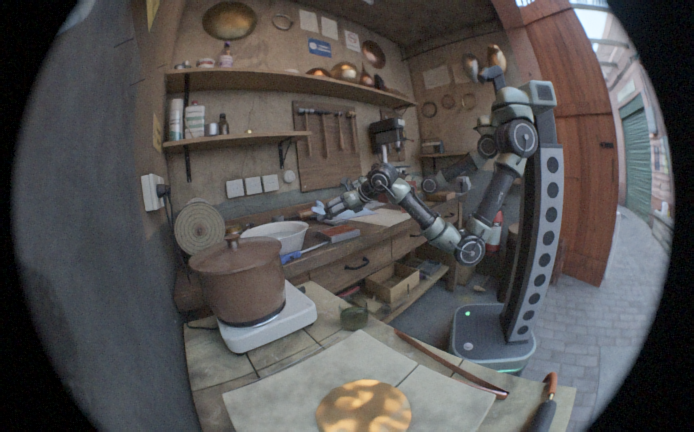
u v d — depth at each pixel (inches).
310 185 50.23
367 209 48.19
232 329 12.16
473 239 21.03
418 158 80.63
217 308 11.65
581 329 22.32
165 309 11.71
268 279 13.00
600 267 29.50
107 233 5.66
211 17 28.29
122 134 8.25
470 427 3.71
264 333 12.58
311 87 44.53
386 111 66.09
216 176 37.11
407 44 70.97
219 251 13.29
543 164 20.28
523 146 17.15
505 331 28.49
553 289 43.60
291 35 43.19
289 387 7.36
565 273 46.08
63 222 2.23
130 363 3.56
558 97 40.54
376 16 52.25
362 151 61.08
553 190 20.01
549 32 30.50
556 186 19.65
